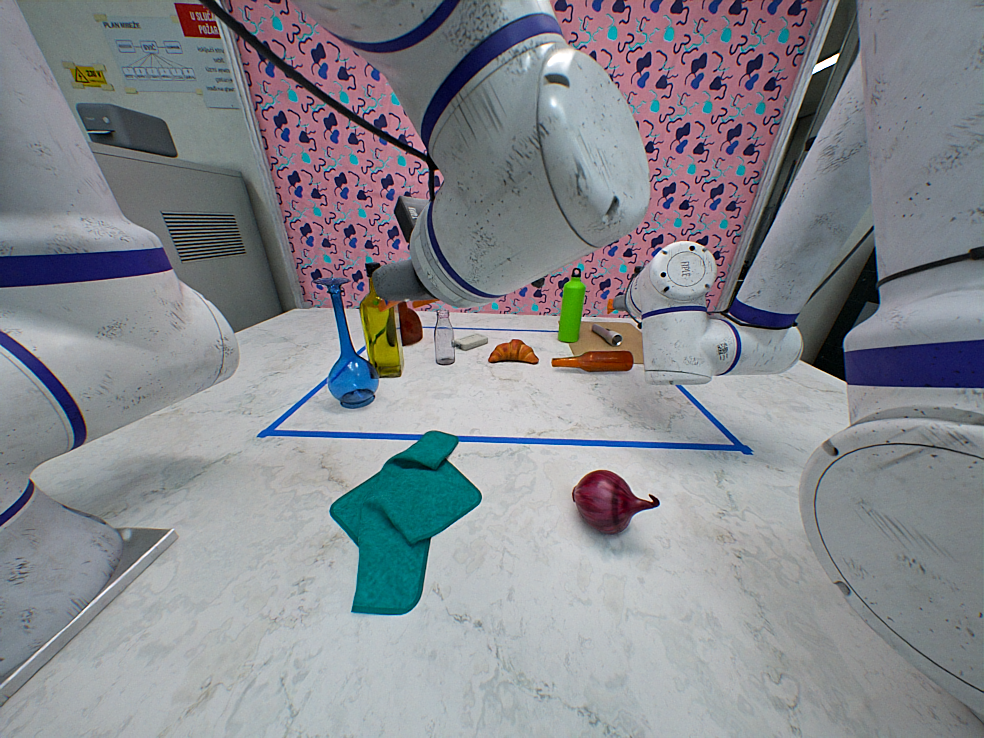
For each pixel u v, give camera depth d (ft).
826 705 0.892
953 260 0.596
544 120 0.457
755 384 2.692
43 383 0.914
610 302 2.376
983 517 0.520
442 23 0.418
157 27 3.758
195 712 0.845
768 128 3.487
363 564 1.160
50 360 0.934
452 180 0.616
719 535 1.365
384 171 3.753
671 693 0.902
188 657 0.947
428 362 2.912
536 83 0.467
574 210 0.508
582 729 0.834
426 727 0.829
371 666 0.937
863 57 0.773
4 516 0.893
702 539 1.345
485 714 0.853
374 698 0.875
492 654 0.970
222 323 1.381
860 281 4.778
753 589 1.167
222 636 0.994
